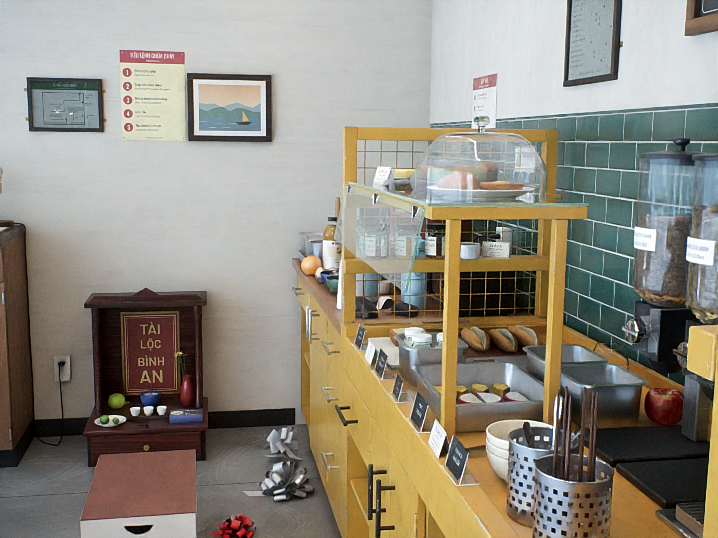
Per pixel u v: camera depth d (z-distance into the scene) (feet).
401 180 6.983
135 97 13.191
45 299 13.411
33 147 13.042
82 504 11.194
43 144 13.062
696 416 5.442
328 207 14.002
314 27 13.530
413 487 5.727
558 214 5.456
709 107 6.288
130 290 13.627
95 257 13.453
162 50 13.169
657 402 5.912
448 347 5.456
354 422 7.823
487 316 9.342
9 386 12.060
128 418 12.850
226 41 13.320
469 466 5.172
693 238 4.685
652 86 7.070
